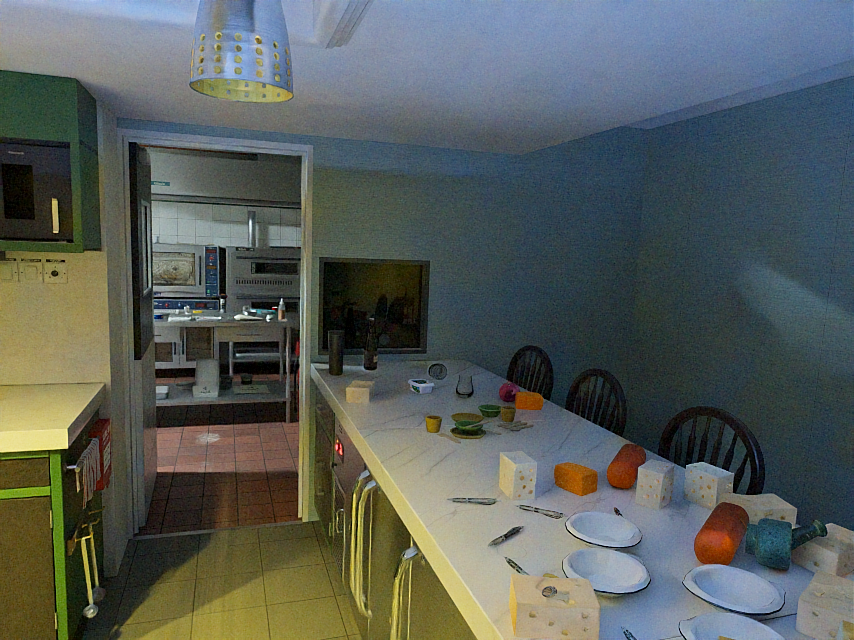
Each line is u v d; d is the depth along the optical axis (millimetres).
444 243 3575
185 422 5370
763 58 1735
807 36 1554
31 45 1886
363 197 3393
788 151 2925
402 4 1452
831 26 1482
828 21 1452
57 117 2261
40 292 2646
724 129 3298
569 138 3059
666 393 3744
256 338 5267
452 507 1585
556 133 2944
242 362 7909
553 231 3781
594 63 1842
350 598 2514
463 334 3692
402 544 1766
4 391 2555
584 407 3000
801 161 2859
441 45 1734
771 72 1861
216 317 5273
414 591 1655
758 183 3090
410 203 3480
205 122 3019
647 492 1631
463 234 3603
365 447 2086
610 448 2121
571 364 3954
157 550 3157
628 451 1858
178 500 3769
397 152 3416
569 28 1564
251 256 6925
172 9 1510
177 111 2783
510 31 1602
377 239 3450
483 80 2075
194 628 2537
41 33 1768
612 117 2554
